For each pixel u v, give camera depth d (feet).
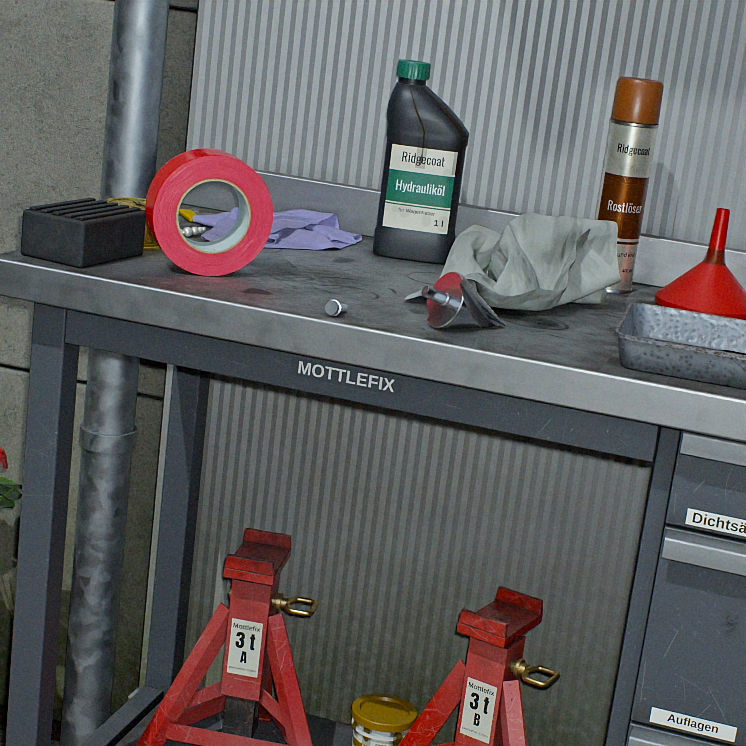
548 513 6.872
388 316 5.310
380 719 6.876
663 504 5.152
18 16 7.219
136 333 5.525
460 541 7.023
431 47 6.588
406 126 6.161
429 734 6.415
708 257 5.997
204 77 6.915
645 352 4.950
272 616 6.581
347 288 5.660
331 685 7.369
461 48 6.545
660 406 4.875
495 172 6.614
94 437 7.120
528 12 6.433
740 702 5.157
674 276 6.352
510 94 6.529
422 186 6.215
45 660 5.971
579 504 6.818
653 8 6.286
